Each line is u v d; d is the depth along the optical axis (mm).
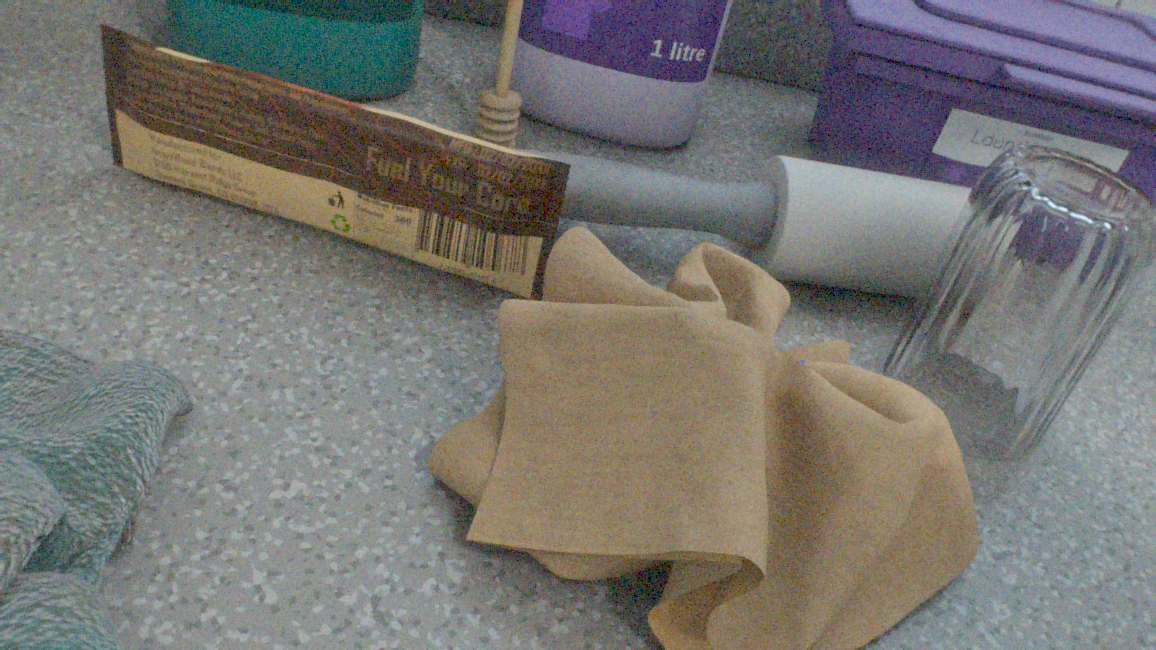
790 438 263
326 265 362
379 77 463
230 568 251
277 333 327
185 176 371
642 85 468
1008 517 328
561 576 265
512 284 367
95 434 245
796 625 240
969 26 421
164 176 374
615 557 262
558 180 340
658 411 250
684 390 247
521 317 276
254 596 246
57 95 420
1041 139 441
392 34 453
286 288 347
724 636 249
